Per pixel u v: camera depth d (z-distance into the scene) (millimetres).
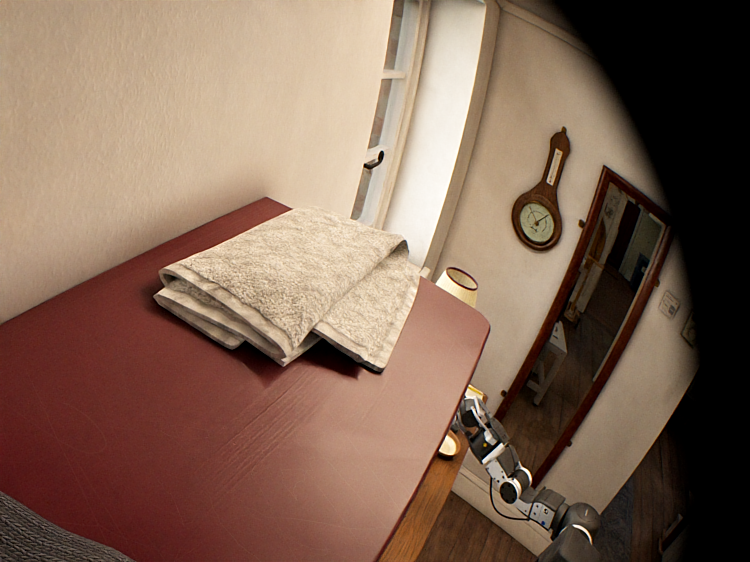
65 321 388
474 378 2110
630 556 1969
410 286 435
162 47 341
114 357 363
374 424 326
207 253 420
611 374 1510
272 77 452
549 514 922
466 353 384
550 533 2005
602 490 1692
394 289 411
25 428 320
